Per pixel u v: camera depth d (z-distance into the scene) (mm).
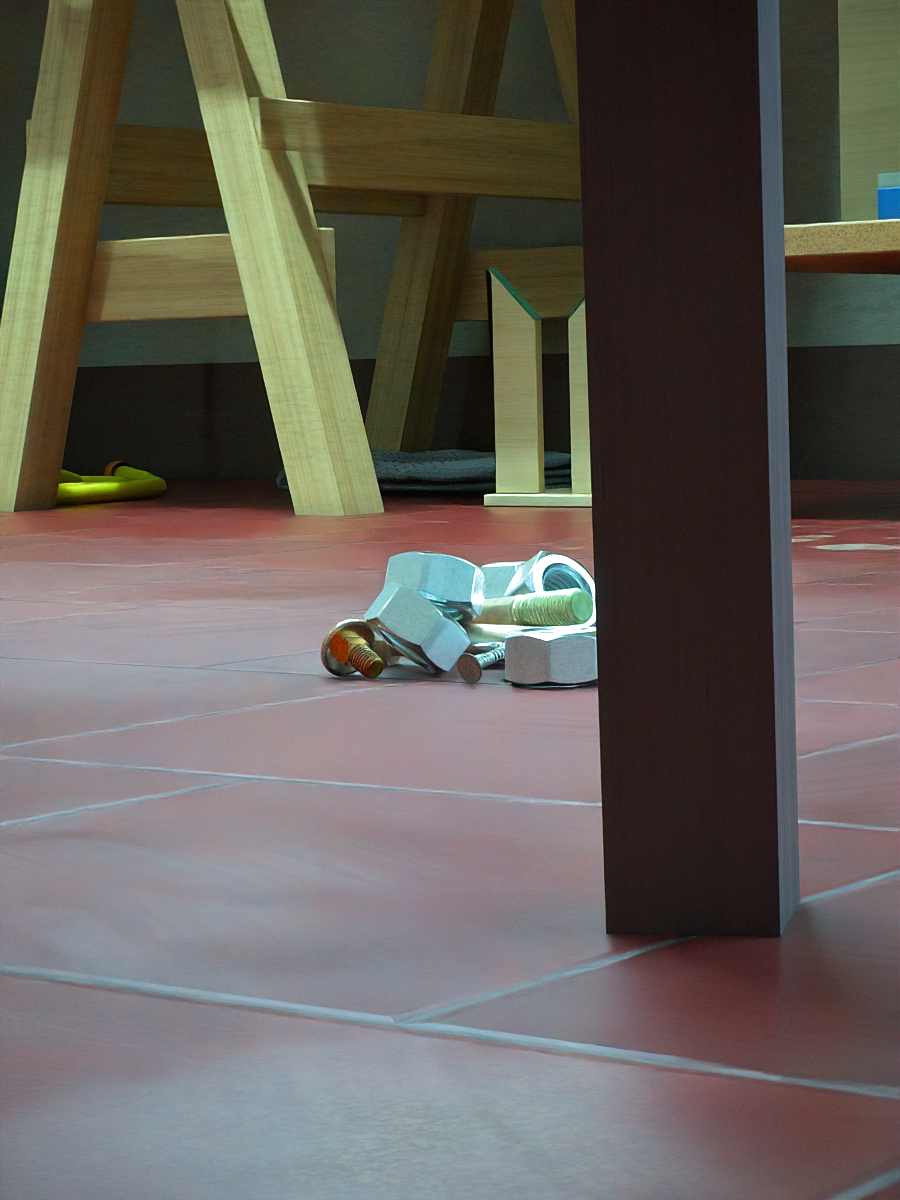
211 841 632
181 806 684
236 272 2166
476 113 2565
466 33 2540
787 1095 401
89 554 1680
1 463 2262
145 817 668
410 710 867
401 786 708
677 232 497
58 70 2196
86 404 2991
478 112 2567
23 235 2230
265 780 725
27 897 569
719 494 502
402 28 2720
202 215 2881
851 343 2467
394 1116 394
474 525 1892
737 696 507
